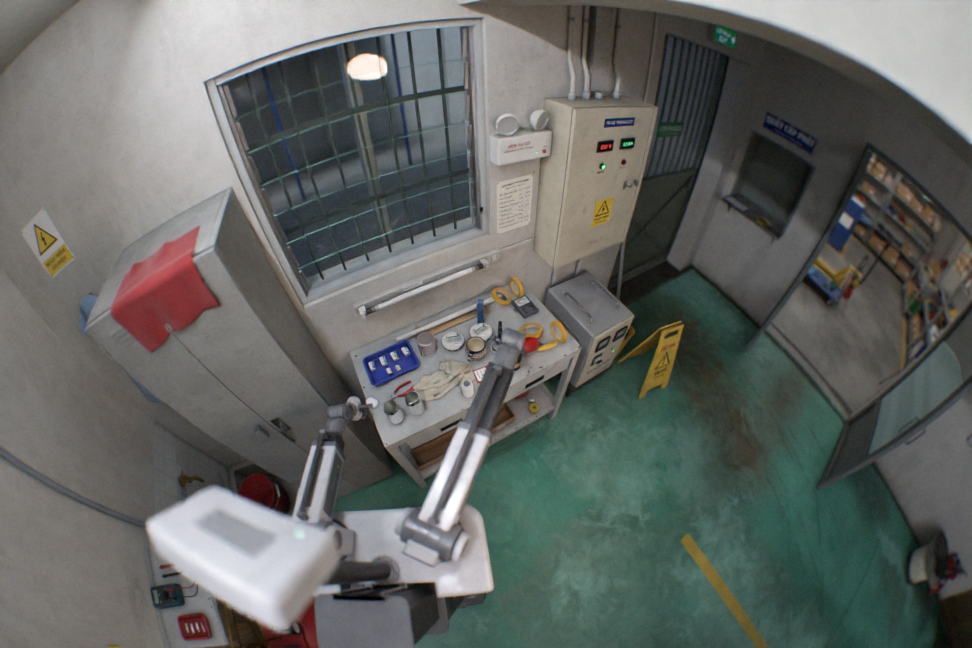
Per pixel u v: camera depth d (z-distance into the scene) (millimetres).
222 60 538
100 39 239
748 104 1747
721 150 2092
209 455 1502
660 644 1113
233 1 433
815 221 1698
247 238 852
